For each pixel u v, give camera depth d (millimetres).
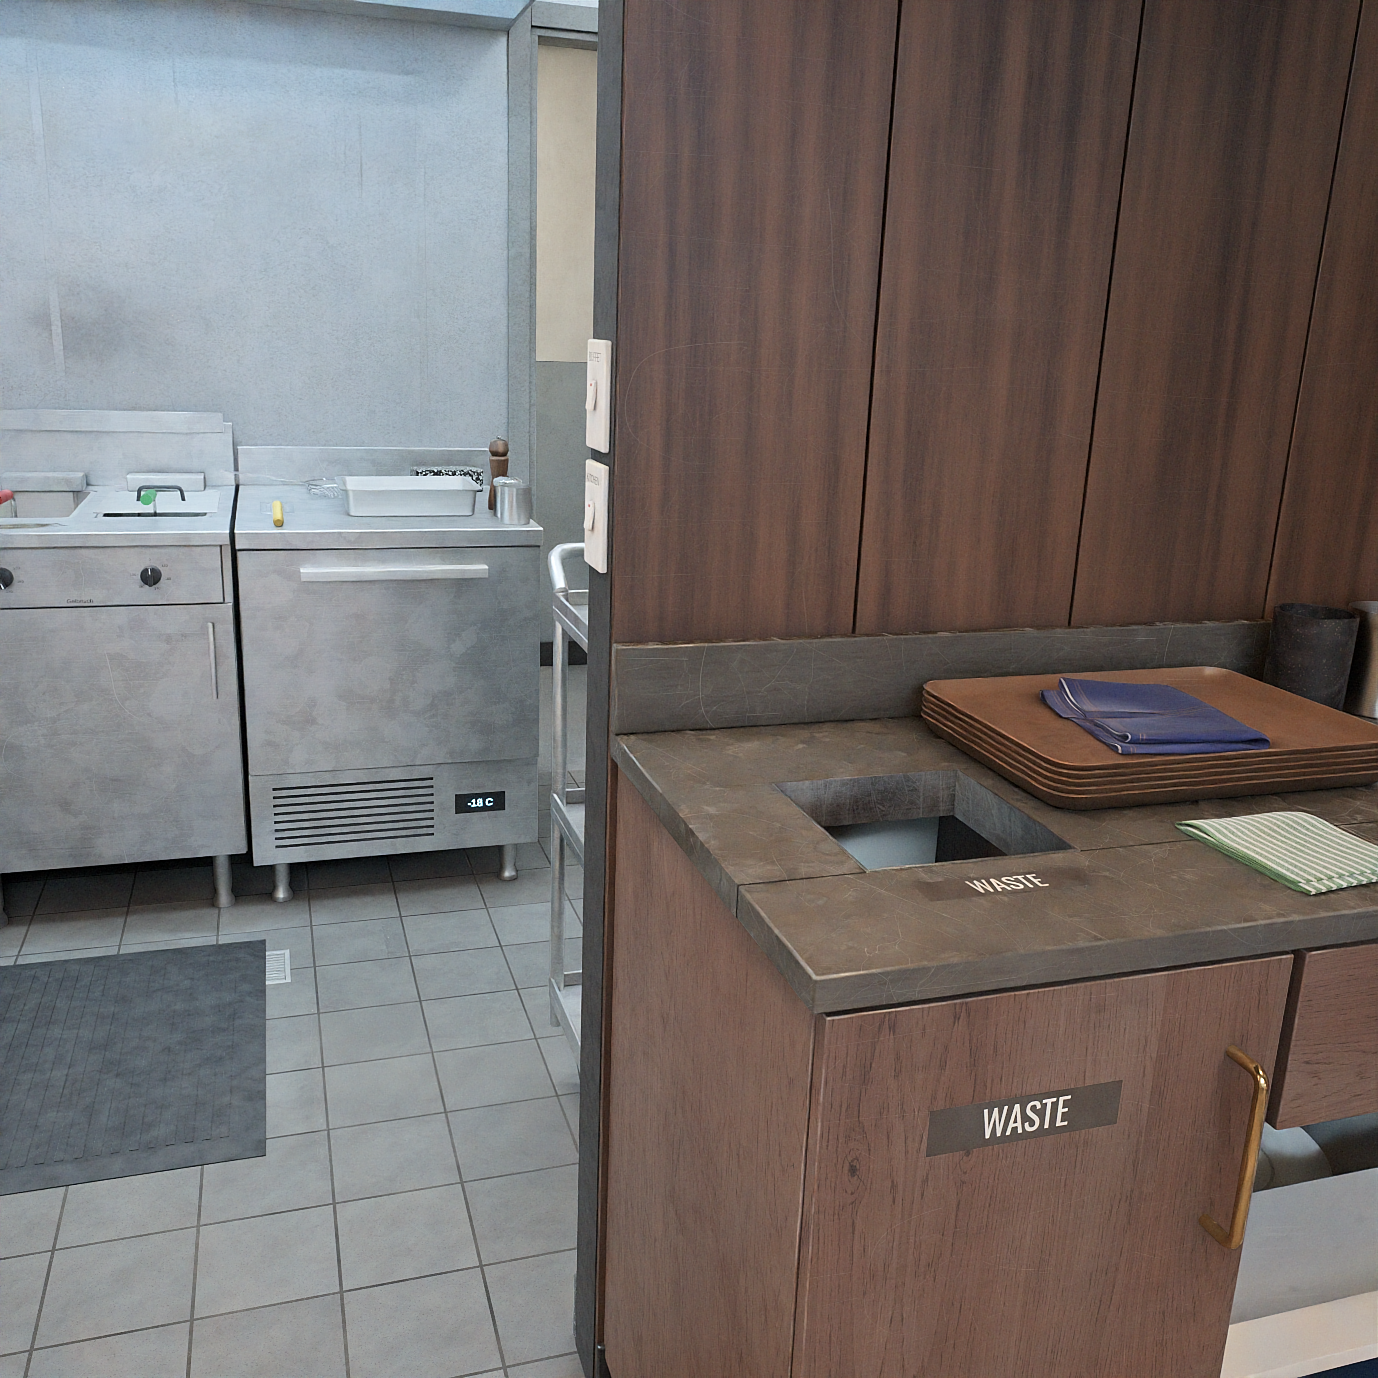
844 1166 962
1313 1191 1264
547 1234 1994
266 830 2959
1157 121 1450
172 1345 1755
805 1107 962
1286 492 1639
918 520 1490
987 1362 1061
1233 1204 1102
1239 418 1588
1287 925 1035
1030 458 1513
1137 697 1467
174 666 2800
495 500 3050
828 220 1364
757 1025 1053
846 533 1466
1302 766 1303
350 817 3011
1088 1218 1054
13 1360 1721
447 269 3485
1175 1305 1113
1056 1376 1091
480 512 3125
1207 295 1529
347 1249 1946
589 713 1529
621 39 1265
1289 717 1459
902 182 1378
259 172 3286
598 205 1379
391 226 3414
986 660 1542
